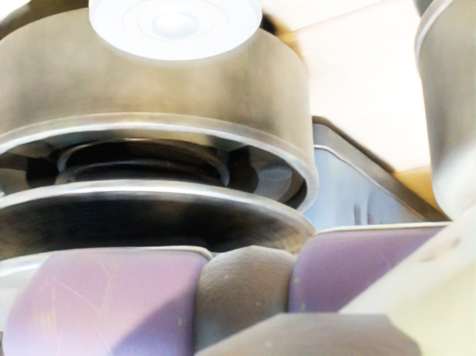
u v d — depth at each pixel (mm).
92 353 80
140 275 82
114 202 281
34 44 305
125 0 189
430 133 240
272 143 295
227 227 294
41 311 83
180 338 79
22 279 299
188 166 311
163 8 191
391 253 77
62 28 302
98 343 80
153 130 296
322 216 371
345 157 396
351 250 78
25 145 304
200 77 292
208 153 318
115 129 296
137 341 79
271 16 324
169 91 288
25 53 306
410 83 366
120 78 290
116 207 283
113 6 191
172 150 318
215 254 270
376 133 407
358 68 356
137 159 308
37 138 292
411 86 368
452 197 239
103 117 284
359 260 77
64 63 296
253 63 304
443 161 229
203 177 314
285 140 303
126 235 294
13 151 312
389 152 425
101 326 81
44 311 83
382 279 52
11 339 84
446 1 232
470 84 220
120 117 283
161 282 81
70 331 81
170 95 288
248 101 297
